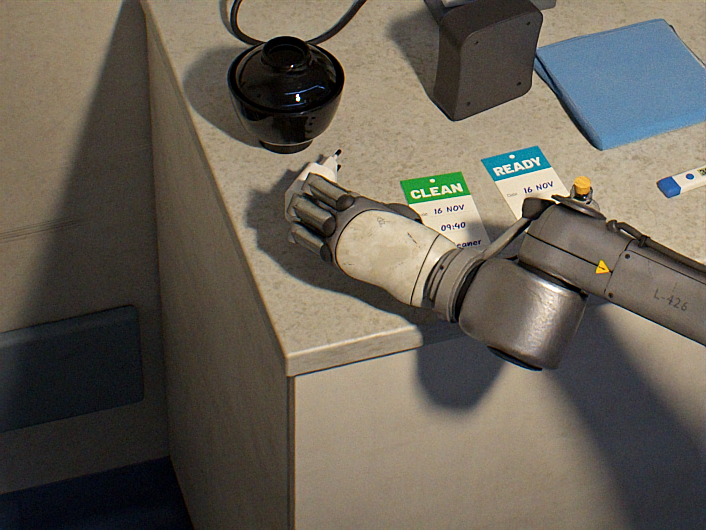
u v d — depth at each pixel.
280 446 1.940
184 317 2.352
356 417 1.892
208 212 2.077
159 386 2.606
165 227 2.364
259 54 1.949
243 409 2.094
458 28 1.973
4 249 2.367
